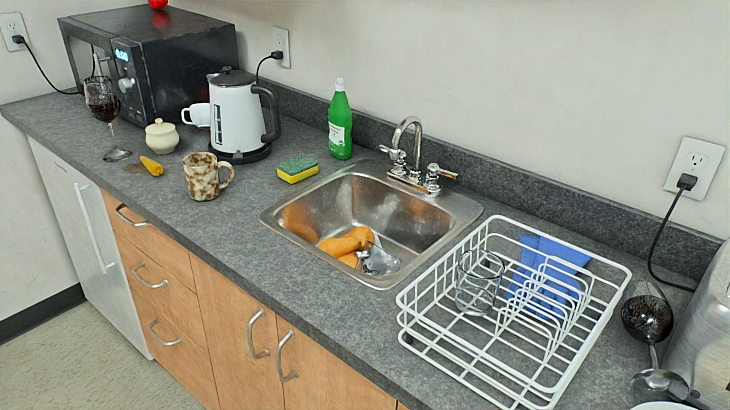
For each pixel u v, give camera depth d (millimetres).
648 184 1038
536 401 785
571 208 1148
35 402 1801
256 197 1264
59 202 1841
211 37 1582
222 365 1407
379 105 1430
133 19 1646
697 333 731
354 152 1481
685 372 760
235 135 1369
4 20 1640
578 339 865
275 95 1336
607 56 993
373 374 841
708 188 969
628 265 1070
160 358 1791
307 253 1081
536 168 1189
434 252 1089
